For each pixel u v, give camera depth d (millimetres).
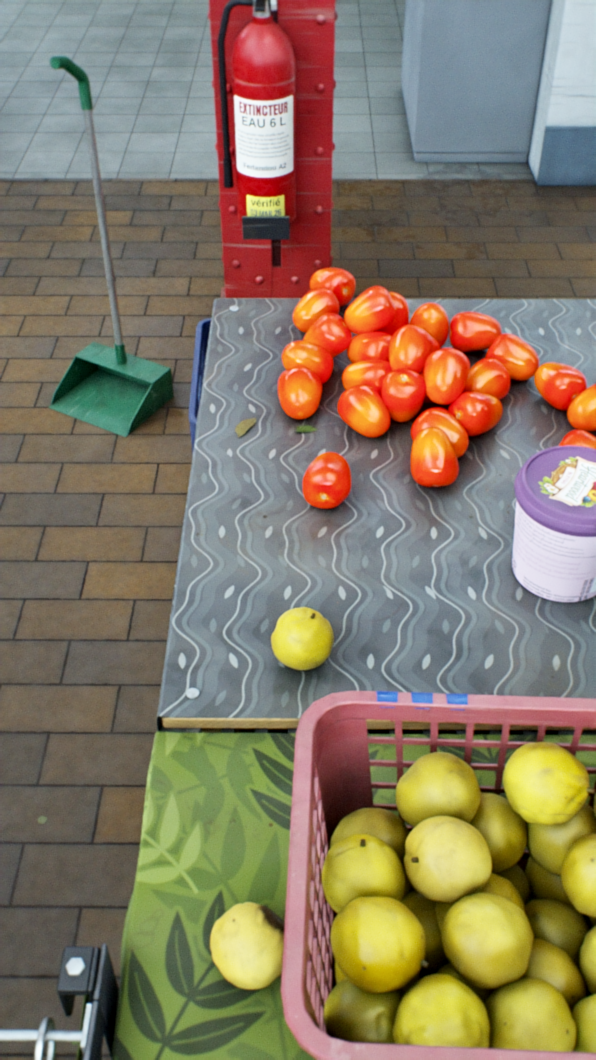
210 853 825
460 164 4115
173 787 871
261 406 1247
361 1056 548
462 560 1050
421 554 1056
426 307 1292
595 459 990
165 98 4650
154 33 5319
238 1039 720
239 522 1093
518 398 1257
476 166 4101
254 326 1380
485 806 731
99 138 4318
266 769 884
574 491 955
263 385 1279
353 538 1074
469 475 1149
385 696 724
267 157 2556
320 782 730
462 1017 595
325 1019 637
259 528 1086
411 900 735
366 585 1024
